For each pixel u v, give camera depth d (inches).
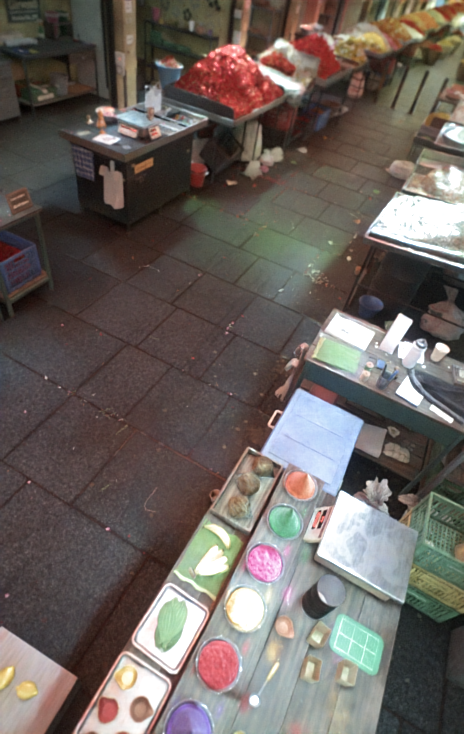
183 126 175.95
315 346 95.79
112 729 48.93
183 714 46.88
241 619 54.76
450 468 92.18
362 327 102.28
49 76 244.55
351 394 93.90
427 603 86.59
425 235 133.01
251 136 231.10
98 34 254.65
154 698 51.35
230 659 51.57
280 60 229.63
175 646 55.23
